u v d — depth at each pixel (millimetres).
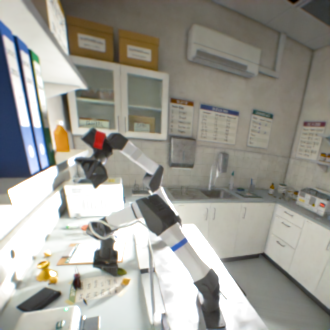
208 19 1838
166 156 2347
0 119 361
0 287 633
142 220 2007
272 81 2409
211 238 2463
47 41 545
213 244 2518
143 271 2363
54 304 696
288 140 2925
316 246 2120
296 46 2302
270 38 2147
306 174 2823
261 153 2850
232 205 2366
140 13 1617
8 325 586
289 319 2008
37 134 466
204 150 2498
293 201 2717
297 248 2375
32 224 850
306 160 2800
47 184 1159
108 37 1441
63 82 1052
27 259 848
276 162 3014
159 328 1551
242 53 1957
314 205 2297
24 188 373
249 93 2375
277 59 2261
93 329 555
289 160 3085
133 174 2287
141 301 783
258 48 1993
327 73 2296
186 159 2338
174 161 2292
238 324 706
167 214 654
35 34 502
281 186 3041
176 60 1916
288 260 2532
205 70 2066
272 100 2532
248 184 3000
